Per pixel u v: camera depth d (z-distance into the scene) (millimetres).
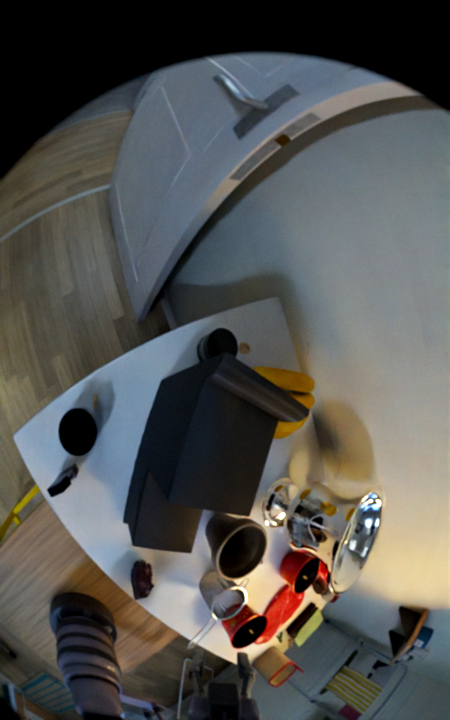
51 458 232
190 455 172
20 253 340
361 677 829
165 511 256
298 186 278
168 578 380
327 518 371
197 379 188
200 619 439
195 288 710
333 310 411
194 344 366
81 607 314
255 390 182
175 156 224
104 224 625
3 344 439
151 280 576
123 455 312
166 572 377
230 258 521
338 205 262
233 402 191
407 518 514
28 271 426
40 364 613
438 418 344
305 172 246
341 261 335
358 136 126
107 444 293
